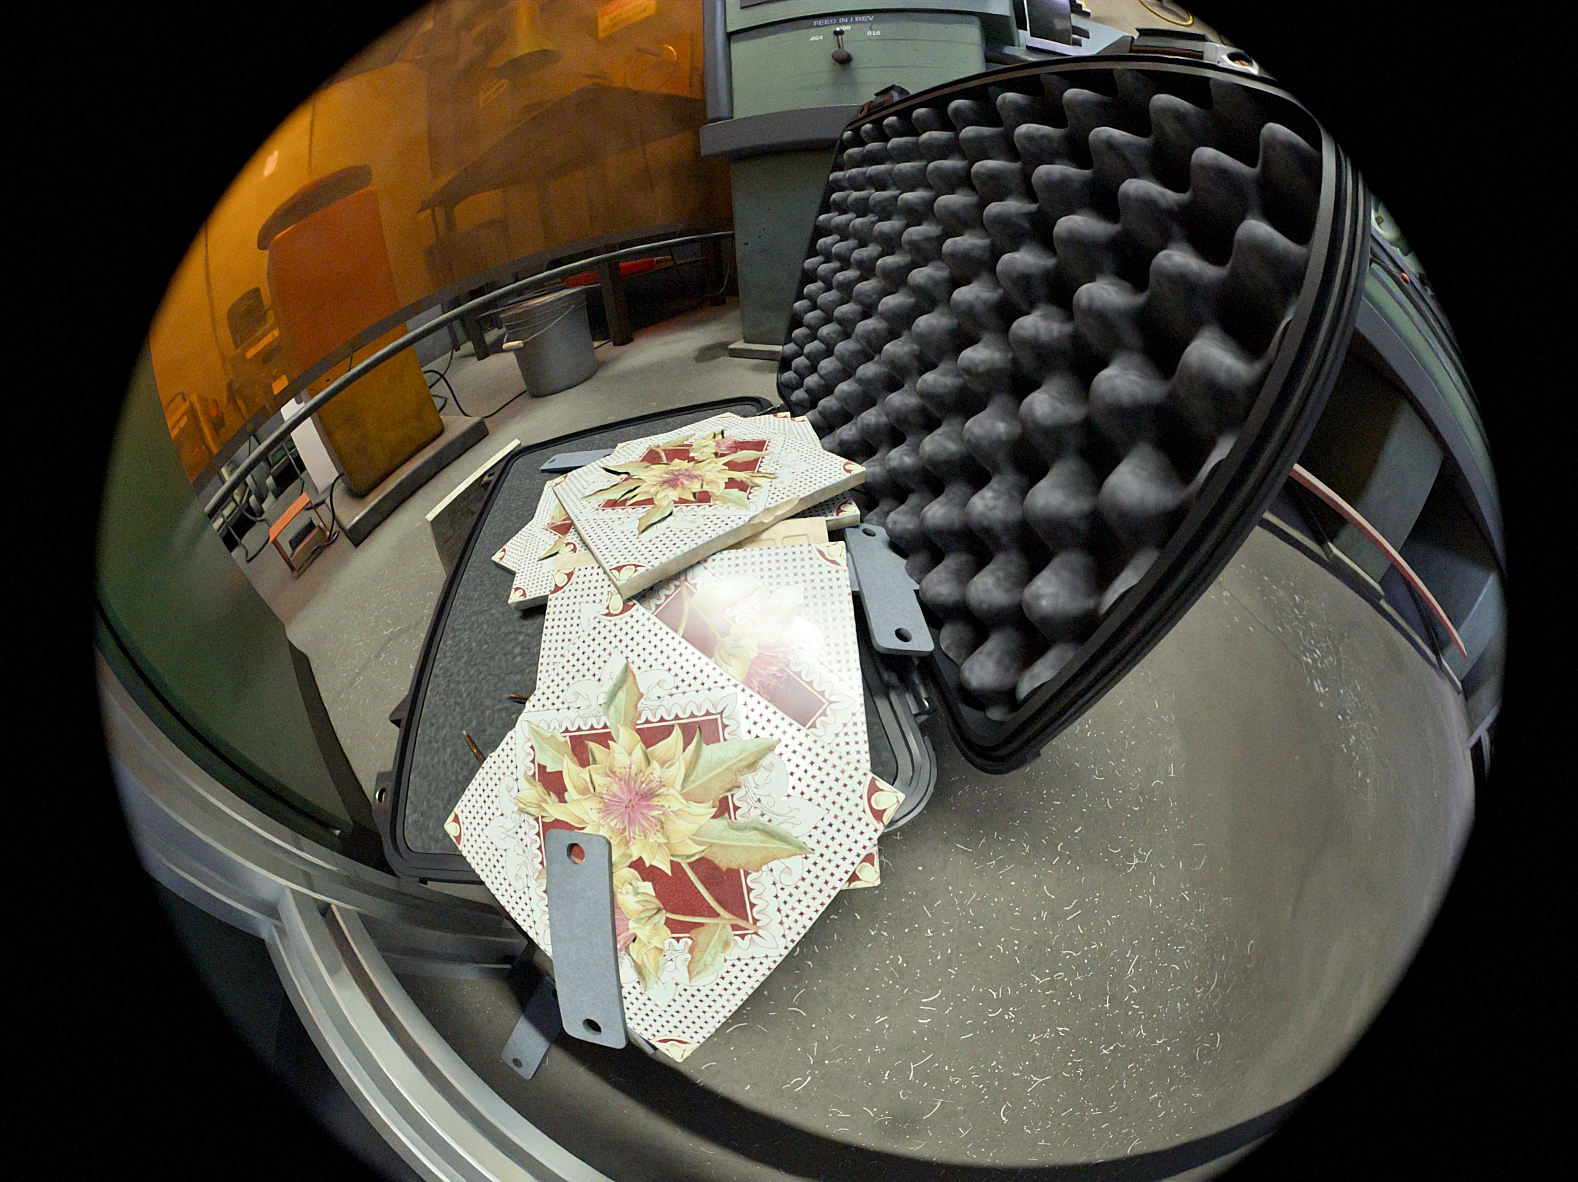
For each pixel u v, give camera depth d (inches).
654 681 6.83
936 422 9.08
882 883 10.30
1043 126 3.40
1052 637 5.86
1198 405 3.17
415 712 8.41
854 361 11.59
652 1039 4.36
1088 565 5.61
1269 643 14.25
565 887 5.31
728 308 55.05
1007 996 7.67
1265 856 7.95
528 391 35.65
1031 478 6.76
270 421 29.51
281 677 9.20
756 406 18.09
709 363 36.46
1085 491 5.29
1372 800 6.35
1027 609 5.81
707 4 9.04
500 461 16.55
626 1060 6.62
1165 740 12.08
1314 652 13.37
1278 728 11.21
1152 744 12.07
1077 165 3.70
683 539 7.89
